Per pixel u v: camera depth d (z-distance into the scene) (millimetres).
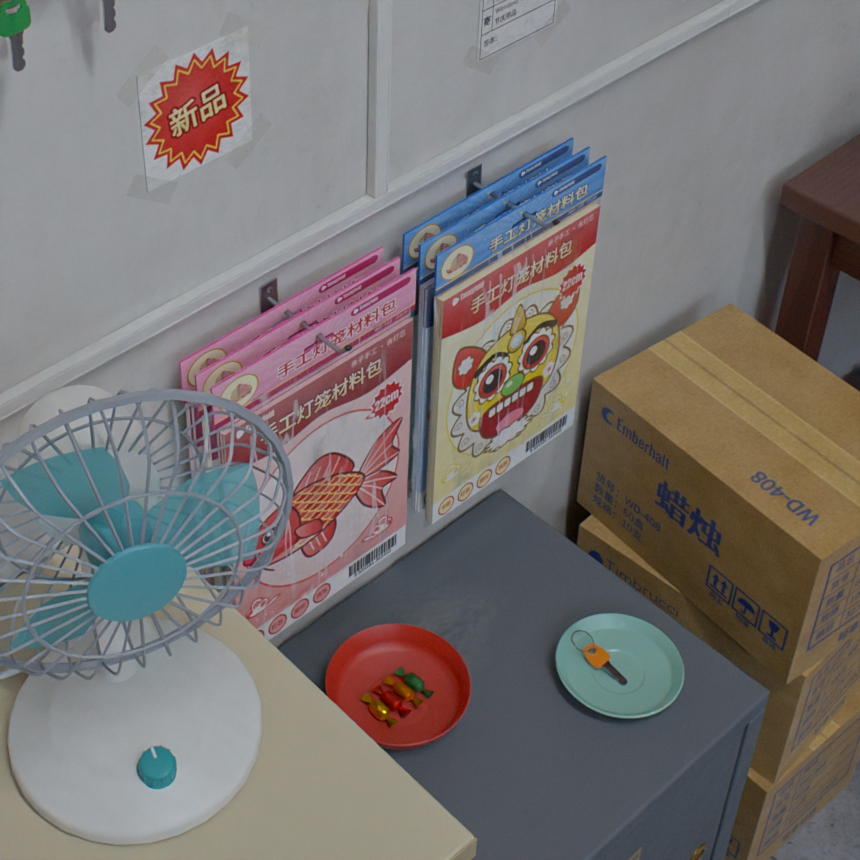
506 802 1431
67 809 1061
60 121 1061
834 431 1658
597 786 1442
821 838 1933
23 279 1106
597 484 1802
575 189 1427
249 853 1051
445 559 1660
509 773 1454
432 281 1378
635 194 1644
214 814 1075
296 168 1251
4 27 951
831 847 1923
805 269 1865
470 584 1632
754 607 1639
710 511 1641
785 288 1902
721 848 1673
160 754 1069
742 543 1616
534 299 1462
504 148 1438
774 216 1901
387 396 1369
